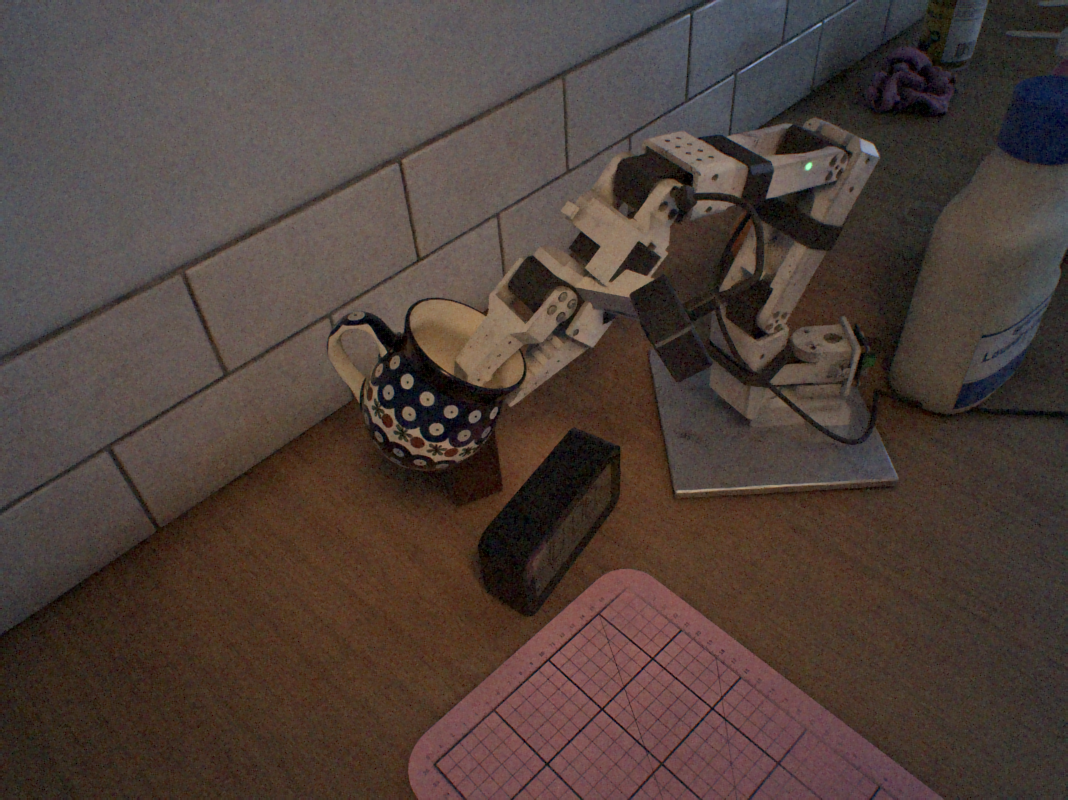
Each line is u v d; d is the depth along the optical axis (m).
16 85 0.473
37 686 0.587
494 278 0.844
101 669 0.593
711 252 0.910
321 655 0.590
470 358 0.502
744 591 0.604
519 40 0.735
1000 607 0.581
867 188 0.982
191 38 0.531
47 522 0.601
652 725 0.534
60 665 0.598
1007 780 0.499
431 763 0.526
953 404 0.700
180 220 0.581
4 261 0.510
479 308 0.848
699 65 0.937
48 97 0.487
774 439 0.695
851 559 0.617
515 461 0.709
